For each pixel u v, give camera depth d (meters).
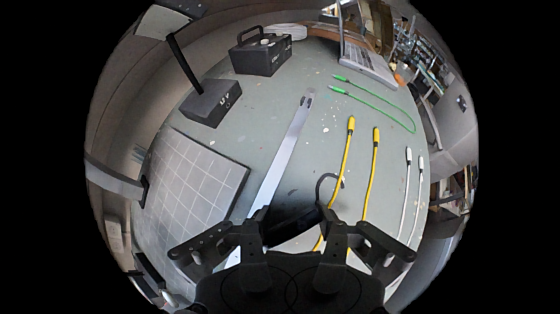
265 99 0.206
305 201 0.142
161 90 0.226
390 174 0.145
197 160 0.151
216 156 0.152
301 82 0.222
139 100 0.160
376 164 0.153
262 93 0.213
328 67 0.248
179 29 0.061
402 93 0.224
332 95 0.206
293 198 0.144
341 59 0.240
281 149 0.165
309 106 0.185
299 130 0.175
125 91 0.085
